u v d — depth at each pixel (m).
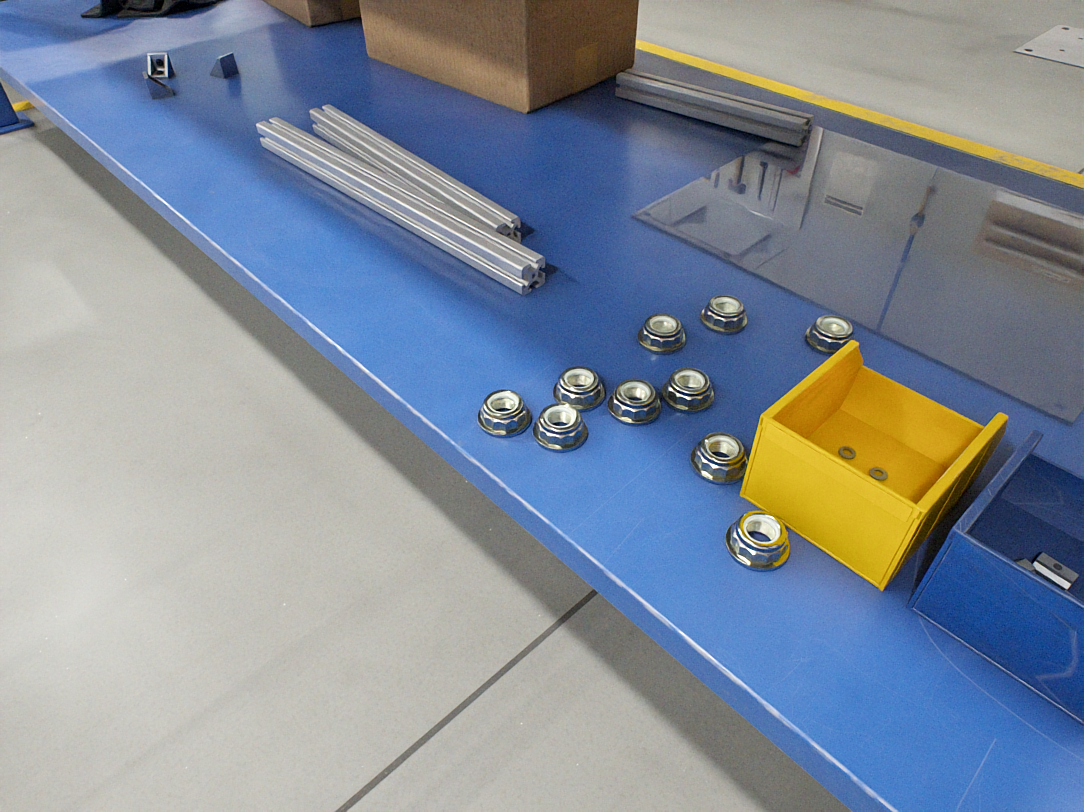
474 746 0.606
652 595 0.454
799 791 0.578
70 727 0.621
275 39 1.226
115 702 0.636
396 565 0.735
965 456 0.432
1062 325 0.645
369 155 0.860
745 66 1.731
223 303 1.062
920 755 0.384
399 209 0.764
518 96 0.982
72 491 0.809
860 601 0.450
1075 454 0.535
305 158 0.856
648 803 0.573
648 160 0.887
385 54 1.126
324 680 0.648
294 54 1.171
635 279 0.704
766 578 0.462
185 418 0.890
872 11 2.027
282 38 1.229
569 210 0.801
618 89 1.021
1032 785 0.373
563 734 0.612
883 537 0.433
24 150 1.439
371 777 0.589
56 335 1.011
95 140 0.944
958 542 0.396
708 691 0.638
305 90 1.061
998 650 0.411
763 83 1.651
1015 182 0.837
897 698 0.406
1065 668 0.385
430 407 0.578
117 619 0.694
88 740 0.613
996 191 0.822
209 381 0.939
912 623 0.439
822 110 0.990
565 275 0.710
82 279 1.110
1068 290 0.683
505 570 0.729
